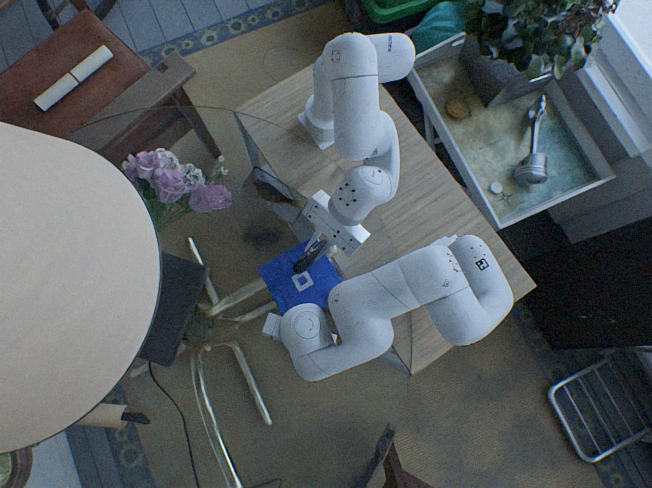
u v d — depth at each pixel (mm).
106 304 385
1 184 302
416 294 571
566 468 1531
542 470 1529
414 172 1134
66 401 389
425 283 564
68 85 1291
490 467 1529
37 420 379
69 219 353
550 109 1366
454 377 1599
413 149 1150
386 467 1248
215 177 950
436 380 1596
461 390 1589
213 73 1883
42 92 1317
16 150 341
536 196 1293
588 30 1055
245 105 1172
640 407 1589
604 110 1225
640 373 1594
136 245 432
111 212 412
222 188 892
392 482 1144
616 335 1339
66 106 1309
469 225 1102
